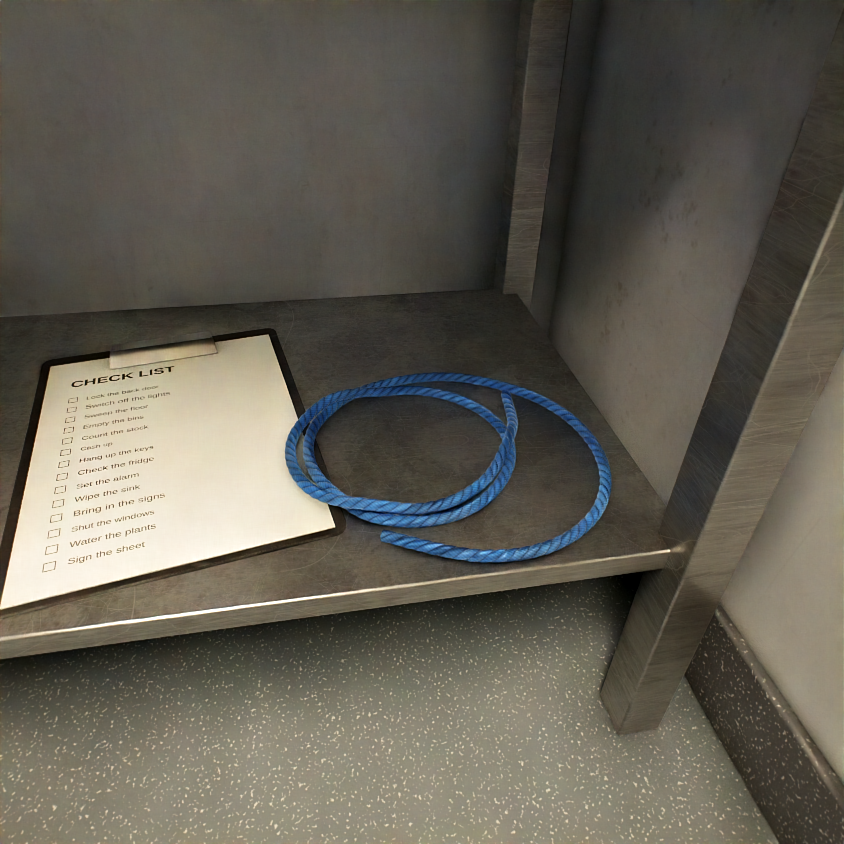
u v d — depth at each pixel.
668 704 0.530
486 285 0.833
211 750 0.532
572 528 0.438
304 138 0.686
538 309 0.869
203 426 0.531
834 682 0.428
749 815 0.500
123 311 0.708
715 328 0.521
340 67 0.652
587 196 0.734
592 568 0.430
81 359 0.617
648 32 0.580
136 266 0.736
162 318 0.697
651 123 0.588
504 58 0.675
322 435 0.531
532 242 0.732
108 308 0.760
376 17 0.632
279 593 0.398
